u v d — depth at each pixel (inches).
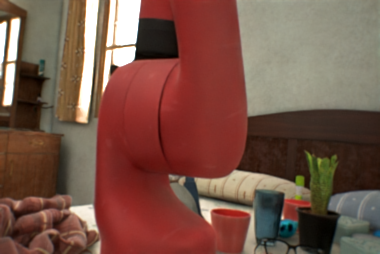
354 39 69.68
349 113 66.80
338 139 67.66
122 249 9.53
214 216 35.19
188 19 8.52
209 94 8.90
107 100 10.22
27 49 126.36
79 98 115.96
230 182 62.43
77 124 124.62
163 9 17.97
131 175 10.76
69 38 123.02
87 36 117.04
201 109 8.85
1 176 104.02
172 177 80.05
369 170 64.42
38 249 24.31
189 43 8.60
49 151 115.80
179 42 8.81
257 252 36.17
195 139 9.01
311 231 36.95
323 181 37.54
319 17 74.34
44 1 130.63
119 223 9.73
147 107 9.47
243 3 86.20
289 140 73.89
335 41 71.92
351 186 66.08
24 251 24.38
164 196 11.49
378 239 34.82
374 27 67.62
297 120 72.93
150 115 9.40
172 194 12.11
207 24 8.70
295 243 40.61
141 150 9.93
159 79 9.63
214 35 8.86
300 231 38.21
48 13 132.08
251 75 83.25
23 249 24.55
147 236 9.45
